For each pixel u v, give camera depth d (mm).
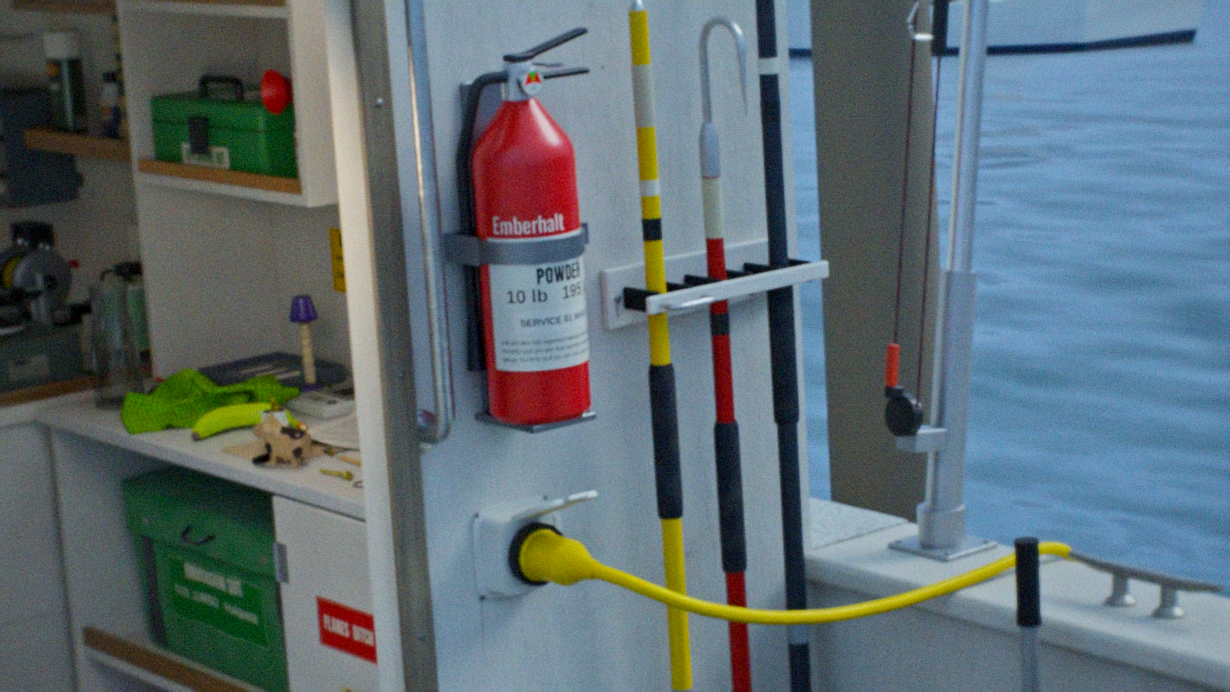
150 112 4637
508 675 3613
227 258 4767
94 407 4575
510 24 3484
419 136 3337
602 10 3573
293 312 4529
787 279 3700
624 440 3687
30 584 4694
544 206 3373
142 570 4624
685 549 3780
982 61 3799
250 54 4745
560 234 3389
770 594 3892
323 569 3970
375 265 3385
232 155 4441
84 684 4695
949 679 3758
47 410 4574
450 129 3446
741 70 3554
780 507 3883
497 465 3558
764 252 3782
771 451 3858
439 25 3416
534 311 3394
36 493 4680
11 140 5218
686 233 3710
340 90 3382
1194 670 3372
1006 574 3751
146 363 4870
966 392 3851
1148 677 3474
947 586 3672
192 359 4748
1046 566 3776
